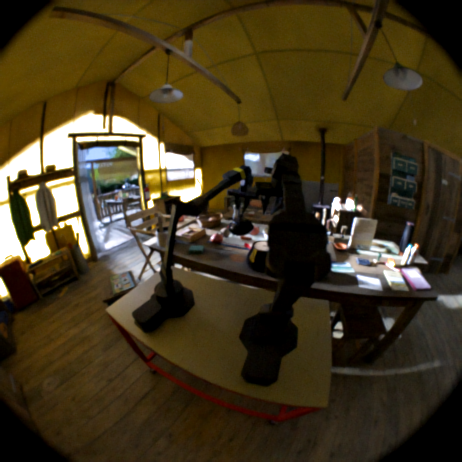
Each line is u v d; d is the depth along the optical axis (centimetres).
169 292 58.0
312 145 327.1
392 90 88.9
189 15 71.3
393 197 127.3
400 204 123.3
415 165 95.4
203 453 23.2
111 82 170.1
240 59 151.2
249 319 53.8
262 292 69.0
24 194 101.7
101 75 134.8
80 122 157.1
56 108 107.9
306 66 133.4
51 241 150.9
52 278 148.6
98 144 192.1
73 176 174.0
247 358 38.2
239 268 84.1
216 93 231.9
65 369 49.6
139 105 248.4
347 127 227.0
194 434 36.3
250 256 81.8
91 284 164.2
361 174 198.3
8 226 80.1
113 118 210.2
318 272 18.3
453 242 70.3
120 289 104.2
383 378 38.9
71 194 176.6
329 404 42.8
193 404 57.6
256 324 43.9
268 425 40.7
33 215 119.9
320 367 30.6
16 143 68.4
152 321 49.7
